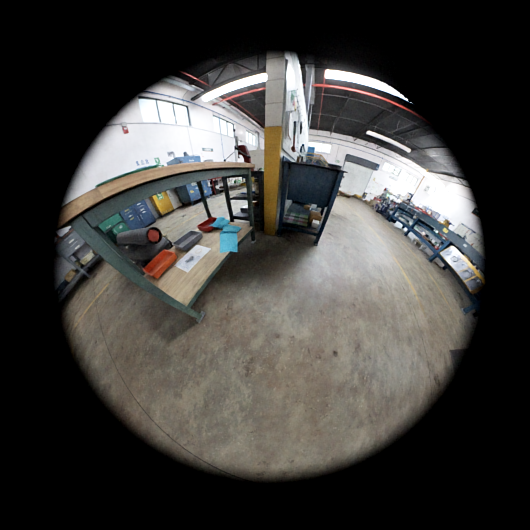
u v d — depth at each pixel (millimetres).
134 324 521
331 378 425
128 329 478
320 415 287
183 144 1896
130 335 454
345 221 2062
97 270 836
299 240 1367
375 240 1592
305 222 1332
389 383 311
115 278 792
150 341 478
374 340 539
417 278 945
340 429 206
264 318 700
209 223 1190
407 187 4068
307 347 567
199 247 858
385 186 5025
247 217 1376
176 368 413
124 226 1272
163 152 1552
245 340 595
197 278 633
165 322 598
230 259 1088
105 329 390
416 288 824
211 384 395
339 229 1717
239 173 611
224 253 806
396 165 3579
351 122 2404
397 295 783
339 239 1463
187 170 280
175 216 2176
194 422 225
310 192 935
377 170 4480
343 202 3788
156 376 341
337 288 872
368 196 6242
